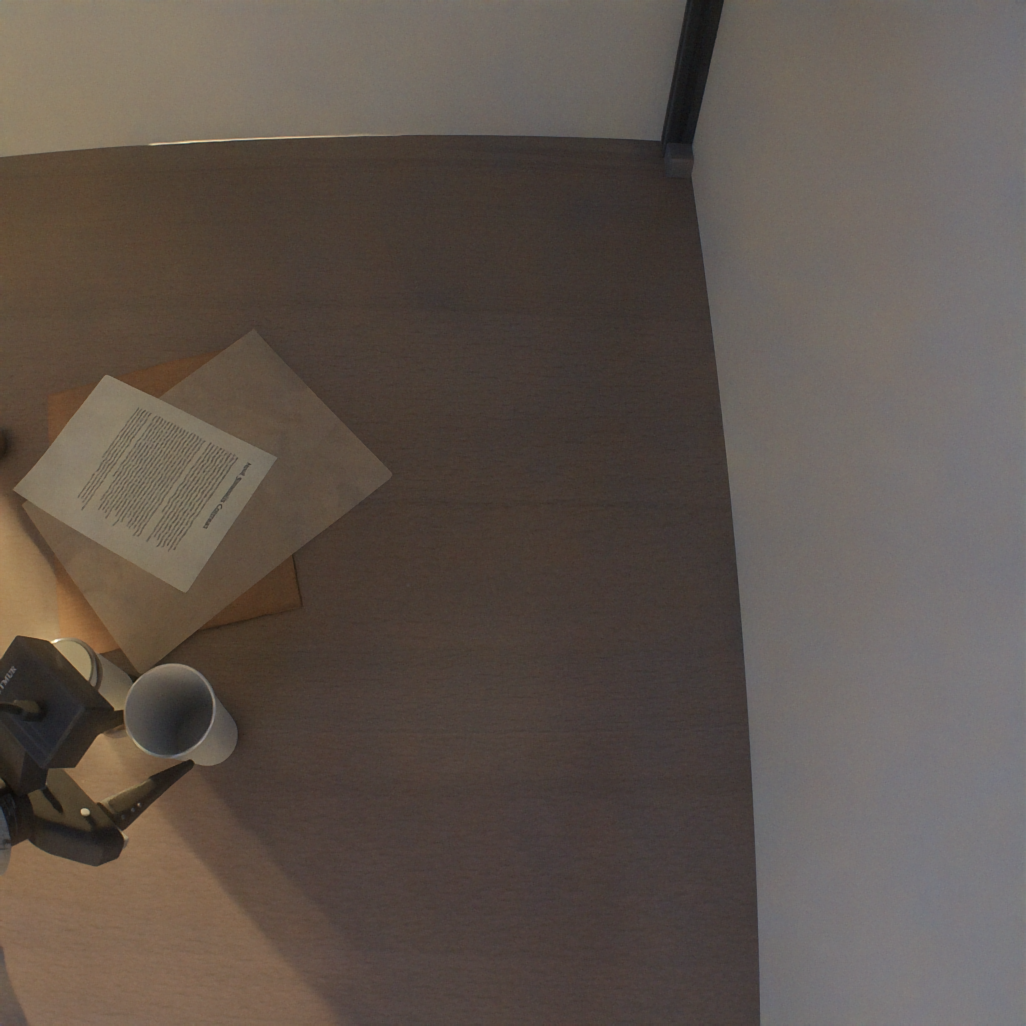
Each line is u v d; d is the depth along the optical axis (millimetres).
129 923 644
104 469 810
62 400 844
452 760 705
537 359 865
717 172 846
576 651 743
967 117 356
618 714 721
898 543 443
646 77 914
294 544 780
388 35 871
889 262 452
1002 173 330
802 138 587
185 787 693
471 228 937
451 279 907
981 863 335
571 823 683
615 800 691
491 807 689
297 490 803
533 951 641
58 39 852
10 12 813
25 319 893
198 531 783
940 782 380
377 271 912
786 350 639
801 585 598
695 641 746
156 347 874
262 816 684
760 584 699
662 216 946
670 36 863
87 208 959
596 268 914
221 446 820
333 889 661
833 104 523
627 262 917
